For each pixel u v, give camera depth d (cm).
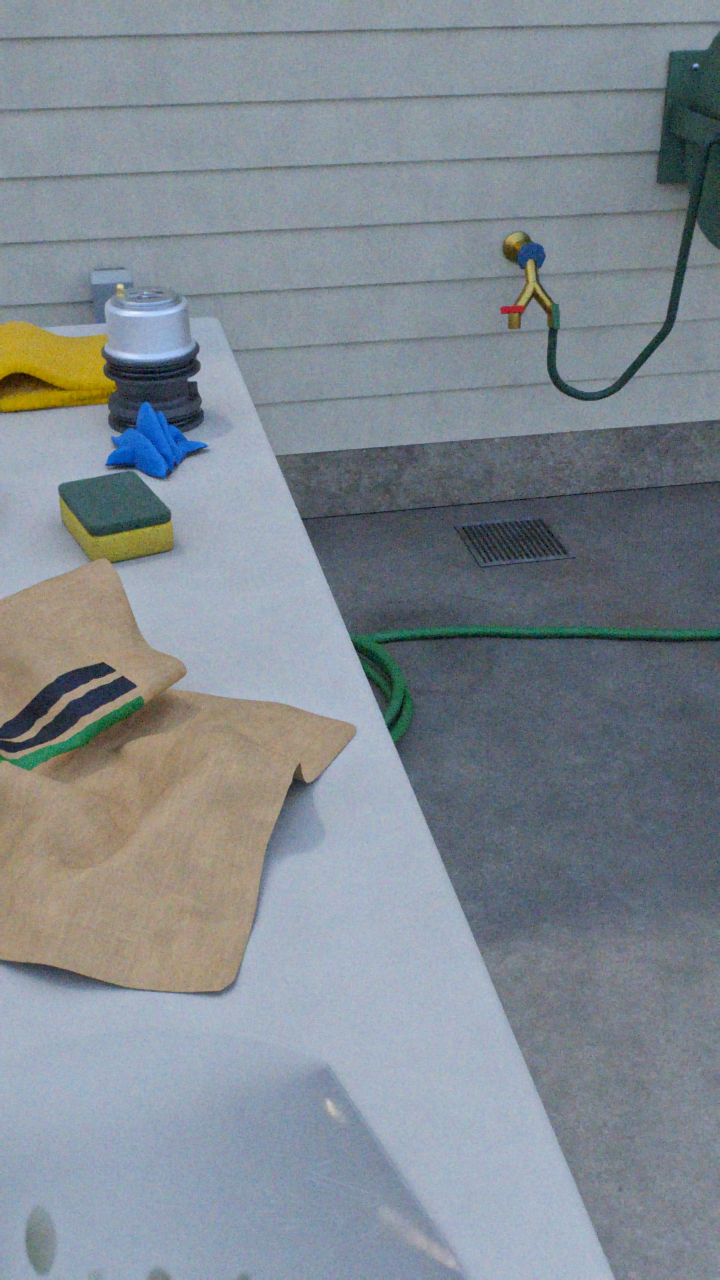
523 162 256.0
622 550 269.6
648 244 269.1
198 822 67.3
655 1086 150.4
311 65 239.1
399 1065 57.6
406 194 254.0
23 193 239.8
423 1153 53.7
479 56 244.4
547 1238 50.3
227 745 70.9
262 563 99.7
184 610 93.4
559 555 266.8
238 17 232.5
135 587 96.4
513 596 252.5
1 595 95.3
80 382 129.2
